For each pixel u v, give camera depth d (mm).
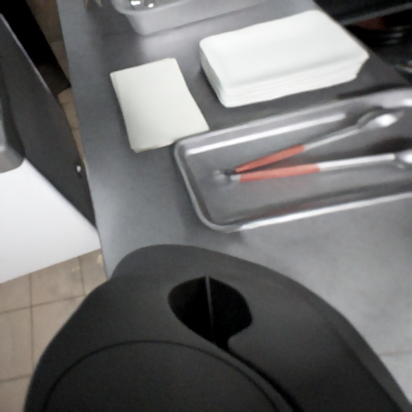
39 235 948
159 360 69
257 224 355
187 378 63
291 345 73
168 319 84
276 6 586
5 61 872
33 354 1150
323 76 429
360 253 338
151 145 455
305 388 61
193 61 549
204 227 385
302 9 567
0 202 729
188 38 586
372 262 332
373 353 164
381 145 398
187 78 529
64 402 59
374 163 370
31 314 1226
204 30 590
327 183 384
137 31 605
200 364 67
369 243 342
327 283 329
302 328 79
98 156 476
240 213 384
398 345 296
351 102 419
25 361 1142
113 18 672
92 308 92
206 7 569
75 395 60
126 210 418
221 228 360
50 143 978
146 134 468
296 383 62
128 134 475
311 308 89
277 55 458
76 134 1689
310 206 369
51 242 1021
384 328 303
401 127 406
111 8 695
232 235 373
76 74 593
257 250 359
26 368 1130
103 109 529
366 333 303
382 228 347
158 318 85
